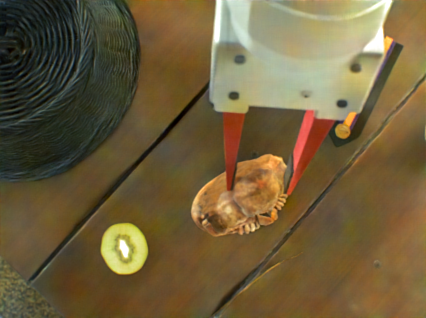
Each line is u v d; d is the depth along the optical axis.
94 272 0.855
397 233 0.865
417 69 0.894
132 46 0.874
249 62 0.344
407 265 0.860
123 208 0.866
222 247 0.861
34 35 0.807
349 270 0.858
